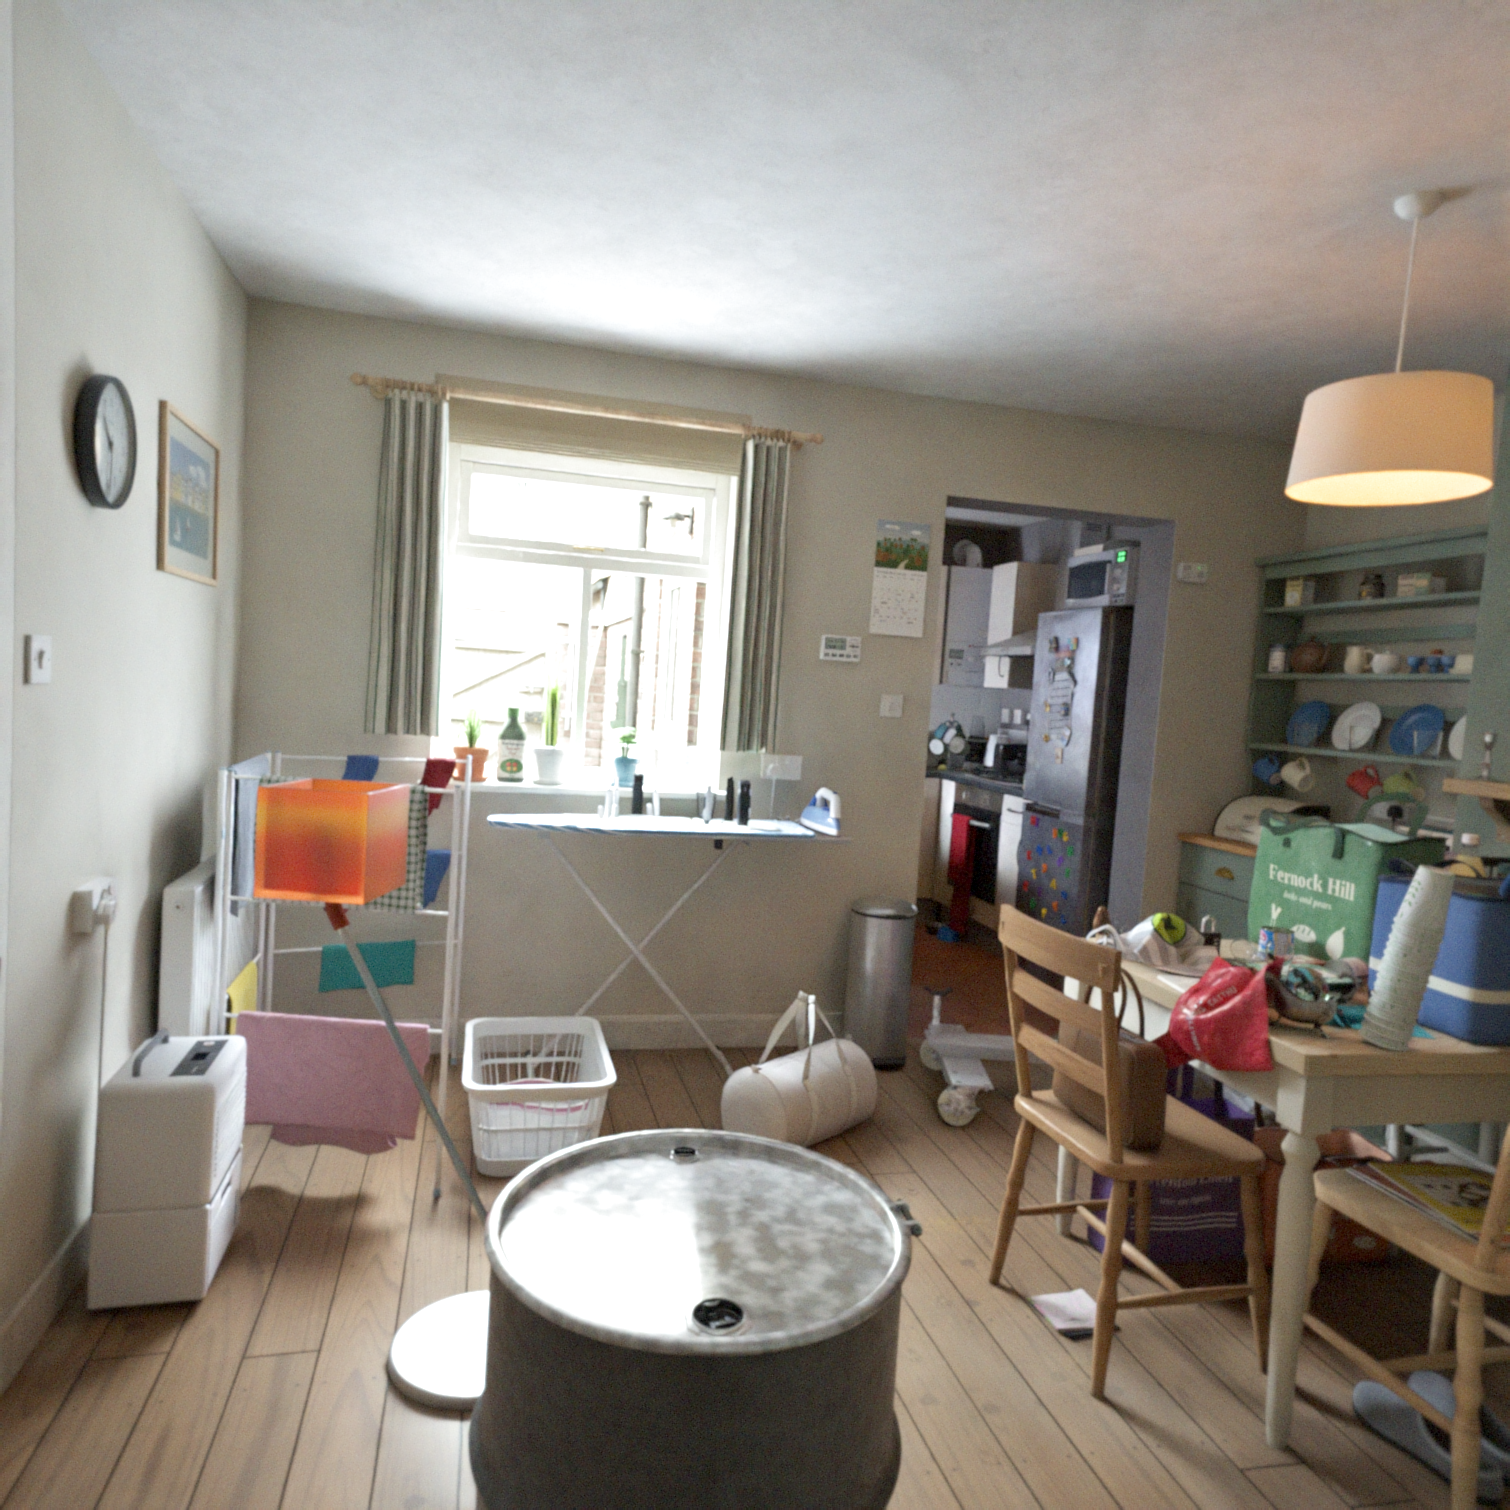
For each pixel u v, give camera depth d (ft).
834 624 13.024
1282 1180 6.564
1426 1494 6.360
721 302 10.375
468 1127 10.351
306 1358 6.850
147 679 8.423
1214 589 14.245
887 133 7.111
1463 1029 6.782
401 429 11.412
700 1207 4.191
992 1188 9.782
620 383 12.184
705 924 12.940
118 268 7.475
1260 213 7.937
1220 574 14.247
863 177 7.721
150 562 8.374
